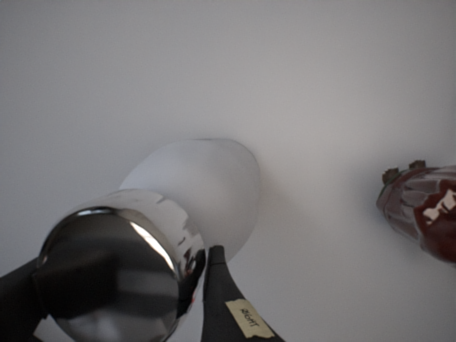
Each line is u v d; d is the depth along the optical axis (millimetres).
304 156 330
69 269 84
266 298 349
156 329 84
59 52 340
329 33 316
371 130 322
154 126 340
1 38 344
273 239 342
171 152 158
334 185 331
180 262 84
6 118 353
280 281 346
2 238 370
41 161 355
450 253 190
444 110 313
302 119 327
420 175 265
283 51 322
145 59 334
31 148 354
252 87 328
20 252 369
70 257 84
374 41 313
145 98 338
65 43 339
